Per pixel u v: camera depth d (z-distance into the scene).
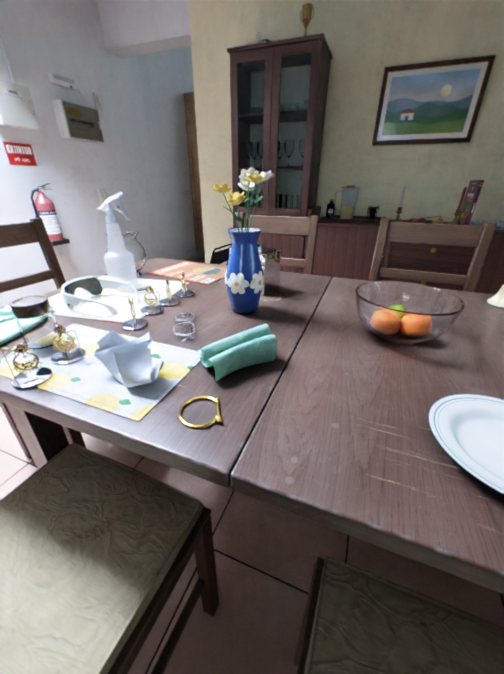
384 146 2.151
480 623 0.451
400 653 0.419
